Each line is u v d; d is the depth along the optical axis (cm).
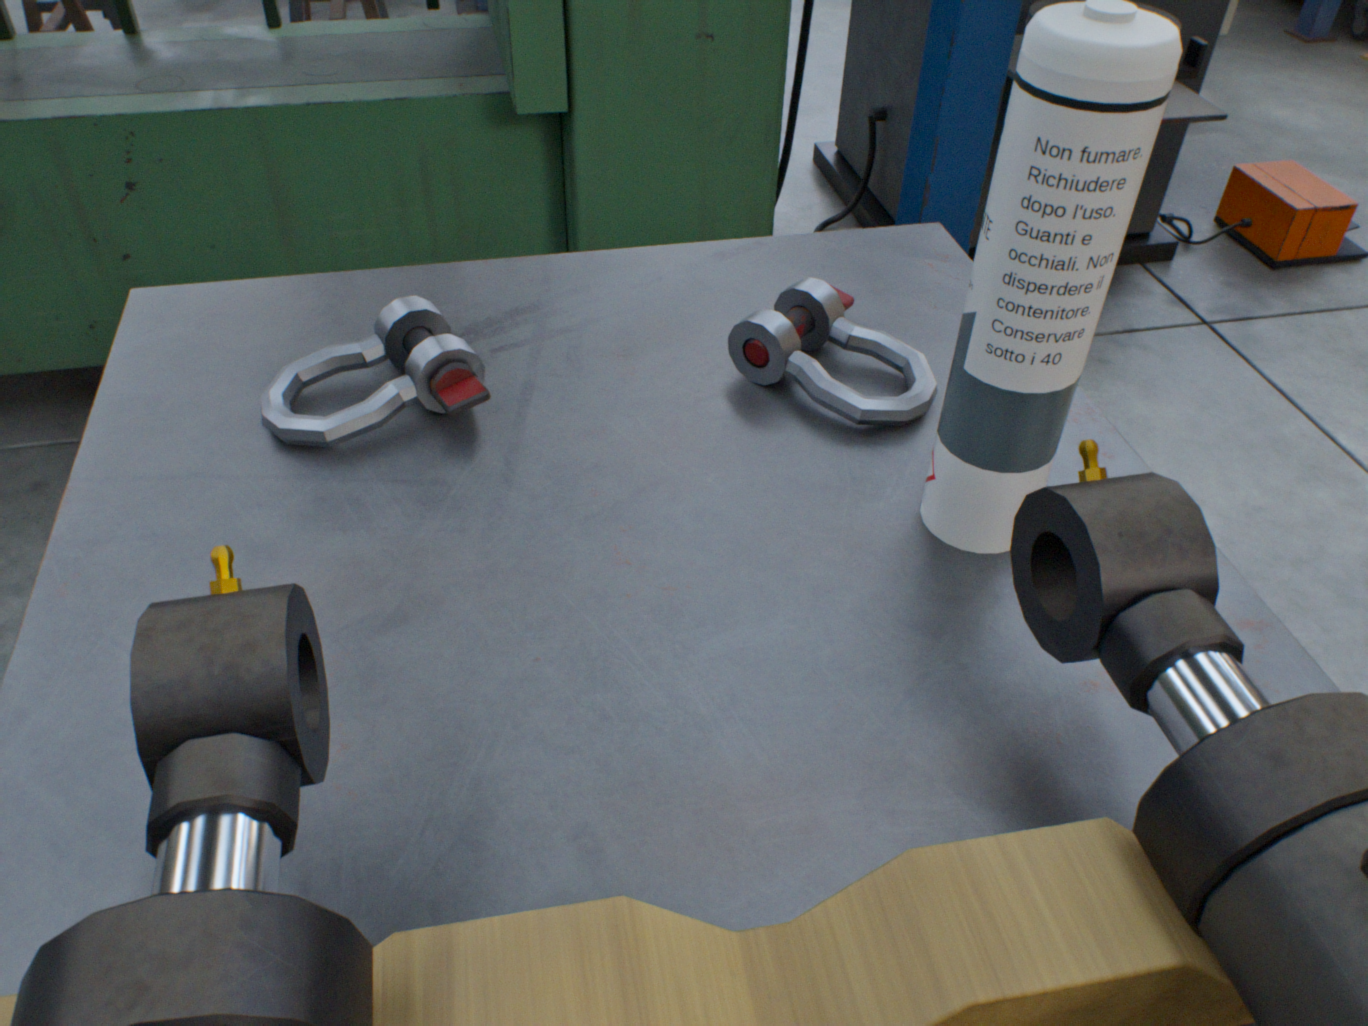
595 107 165.8
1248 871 26.4
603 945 27.8
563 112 171.9
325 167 172.9
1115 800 37.3
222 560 31.6
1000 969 27.5
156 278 178.8
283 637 29.5
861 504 48.8
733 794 37.1
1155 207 243.6
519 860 35.1
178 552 45.5
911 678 41.2
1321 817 25.9
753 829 36.1
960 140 150.9
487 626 42.7
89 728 38.6
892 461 51.2
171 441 51.2
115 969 21.8
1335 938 24.4
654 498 48.8
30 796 36.5
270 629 29.7
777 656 41.9
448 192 179.8
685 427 52.9
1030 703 40.4
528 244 188.9
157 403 53.5
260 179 171.9
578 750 38.4
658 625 43.0
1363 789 25.7
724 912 33.9
